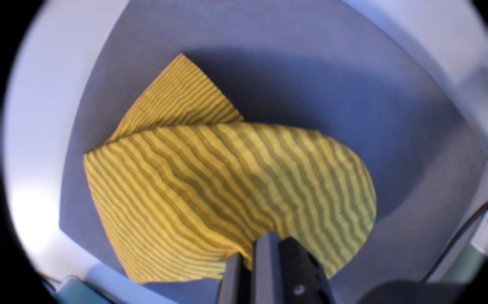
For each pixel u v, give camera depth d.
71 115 0.114
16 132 0.110
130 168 0.084
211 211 0.073
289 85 0.109
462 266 0.146
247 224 0.076
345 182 0.086
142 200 0.079
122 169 0.085
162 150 0.081
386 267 0.135
